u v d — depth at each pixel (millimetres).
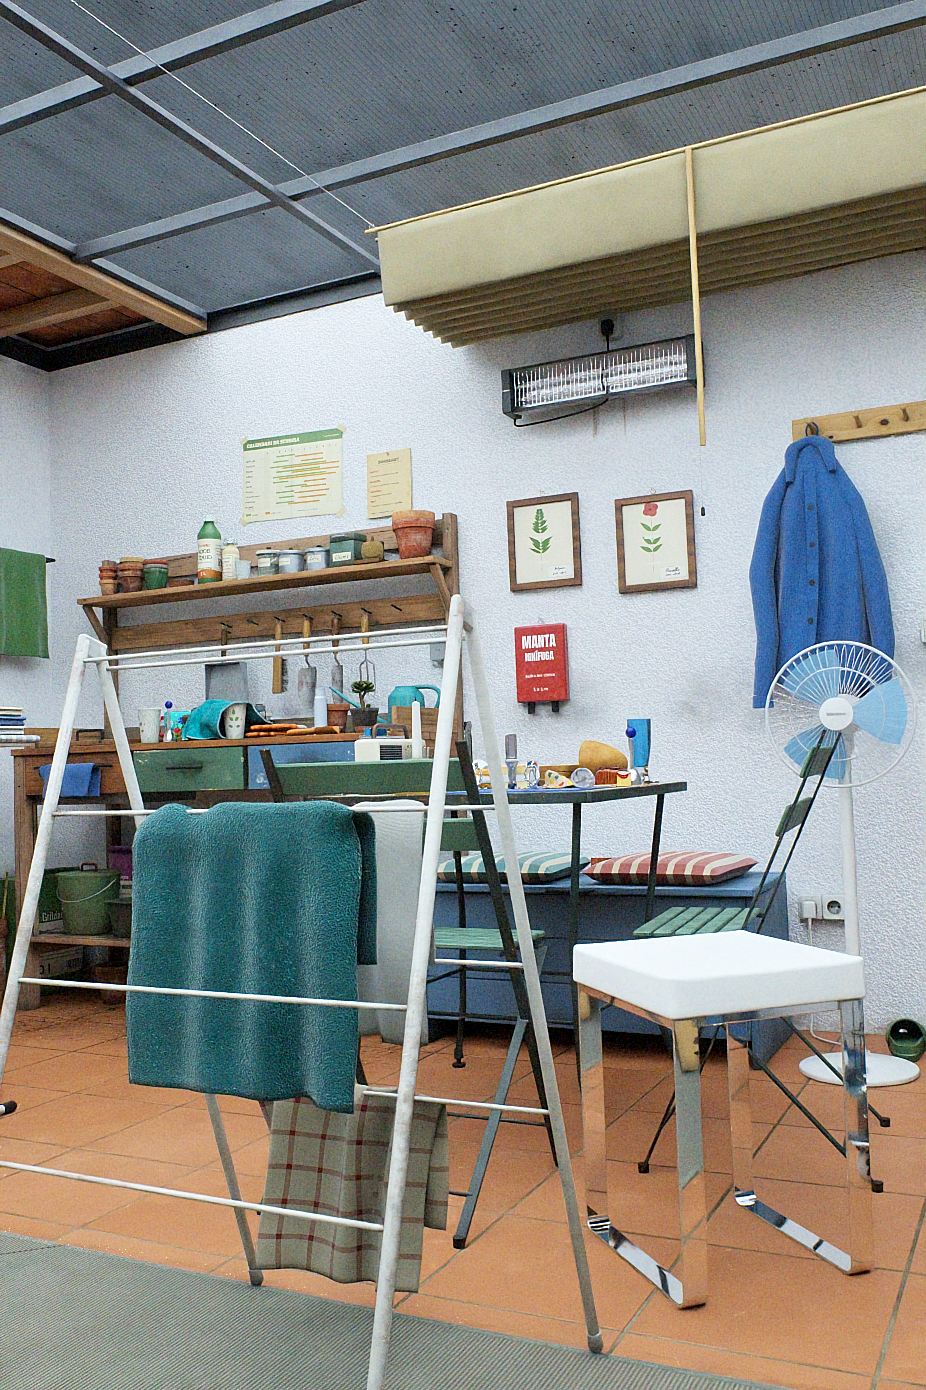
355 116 3056
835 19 2704
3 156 3184
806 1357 1524
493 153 3268
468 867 3290
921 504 3255
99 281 3892
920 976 3211
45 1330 1658
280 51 2762
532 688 3709
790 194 2942
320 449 4134
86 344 4590
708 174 3026
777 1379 1472
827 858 3330
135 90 2809
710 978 1698
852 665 2925
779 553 3324
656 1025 3051
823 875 3333
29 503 4604
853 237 3116
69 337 4626
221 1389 1486
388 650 3985
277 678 4047
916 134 2803
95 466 4598
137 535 4491
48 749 3963
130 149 3176
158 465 4457
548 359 3766
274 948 1298
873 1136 2395
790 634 3282
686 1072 1683
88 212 3526
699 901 3013
